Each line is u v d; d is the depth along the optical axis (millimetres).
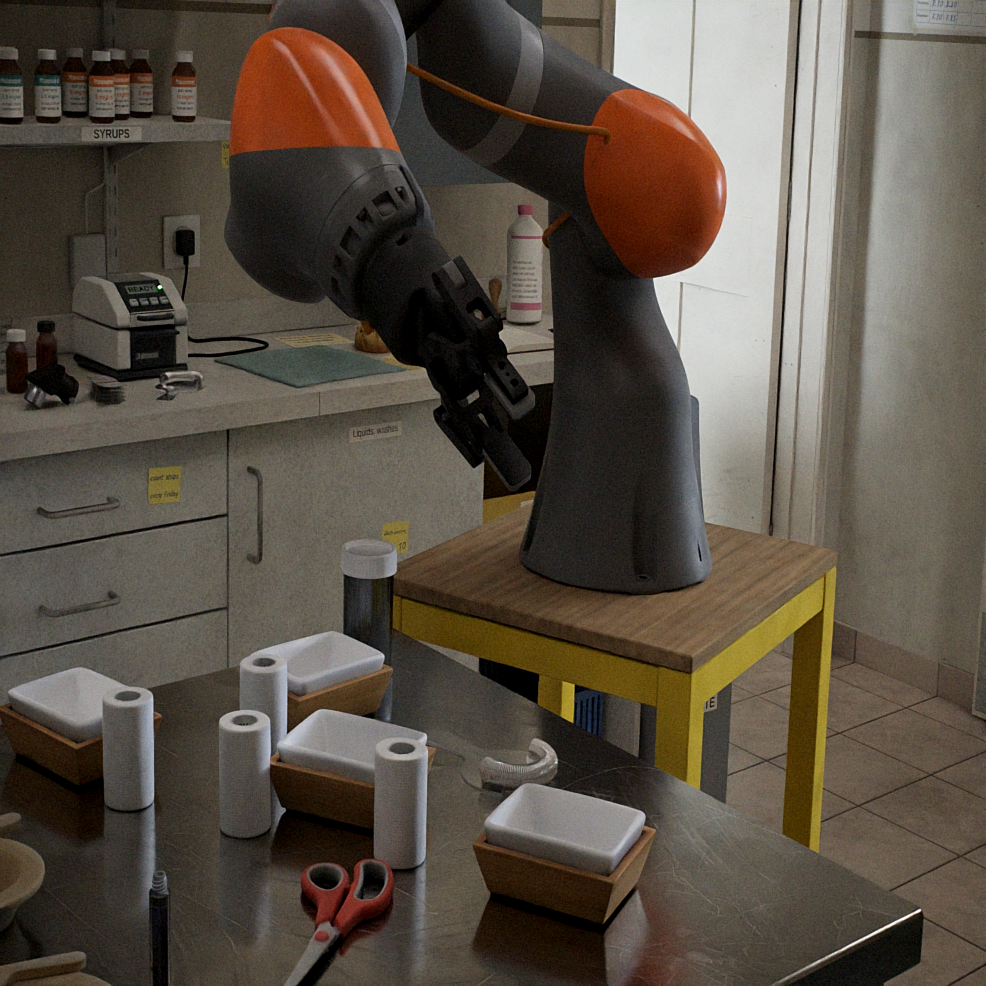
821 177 4750
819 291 4791
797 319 4849
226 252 3477
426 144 3424
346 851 1394
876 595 4887
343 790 1421
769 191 4849
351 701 1632
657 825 1463
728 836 1450
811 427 4859
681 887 1361
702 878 1376
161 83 3324
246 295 3524
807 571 2048
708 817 1482
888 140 4712
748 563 2068
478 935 1276
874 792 4121
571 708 2375
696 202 1866
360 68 1396
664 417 1949
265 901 1311
